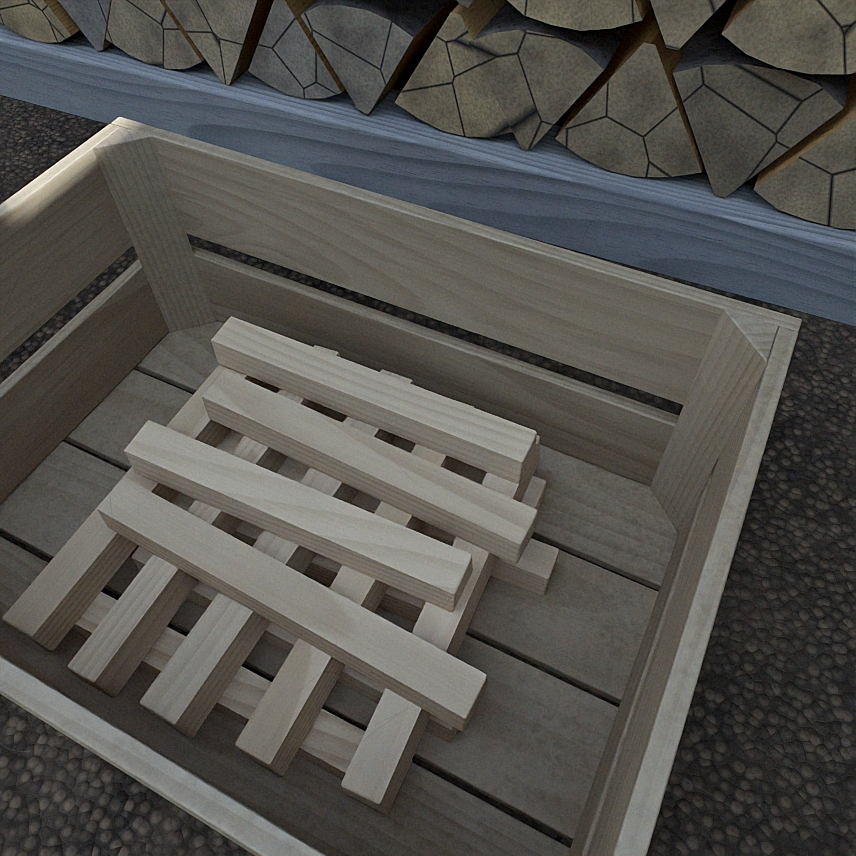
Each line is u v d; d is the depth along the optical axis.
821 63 0.463
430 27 0.619
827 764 0.387
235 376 0.457
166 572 0.405
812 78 0.482
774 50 0.469
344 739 0.376
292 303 0.519
